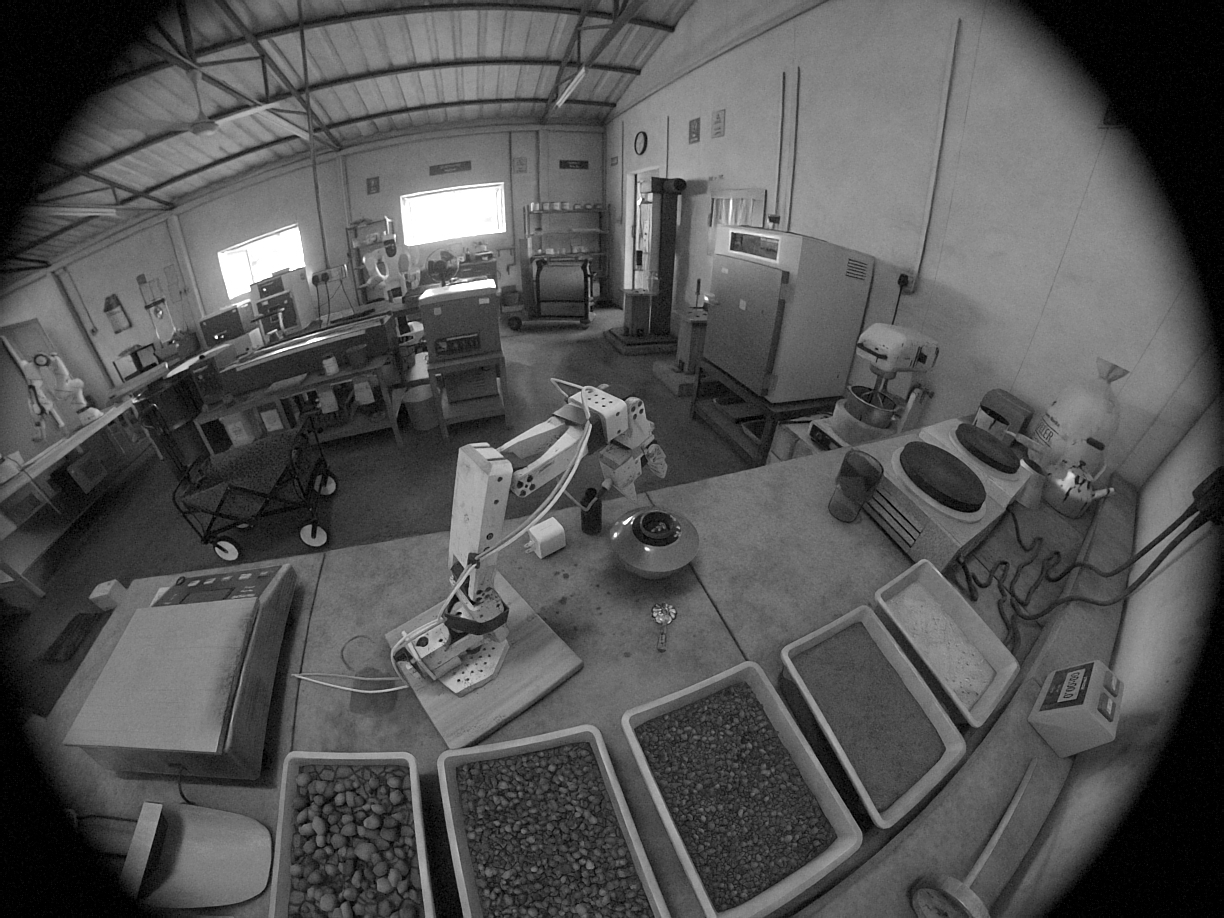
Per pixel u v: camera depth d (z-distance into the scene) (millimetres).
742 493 668
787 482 693
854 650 345
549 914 160
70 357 2586
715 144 2320
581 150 4347
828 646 359
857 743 259
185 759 180
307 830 171
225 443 2011
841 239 1638
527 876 182
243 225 3226
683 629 452
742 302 1744
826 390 1863
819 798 221
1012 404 843
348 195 3695
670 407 2751
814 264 1373
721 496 662
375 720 329
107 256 2292
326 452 2301
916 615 380
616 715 362
